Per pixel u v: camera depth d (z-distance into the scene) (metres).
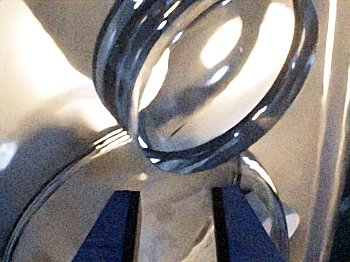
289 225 0.367
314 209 0.436
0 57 0.191
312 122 0.349
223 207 0.109
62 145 0.235
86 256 0.096
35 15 0.189
